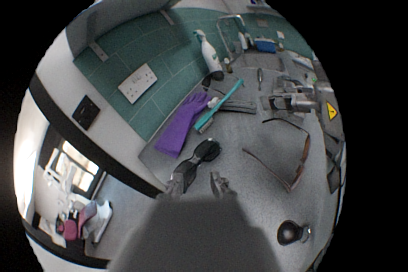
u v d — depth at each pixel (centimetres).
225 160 22.3
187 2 17.6
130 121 36.1
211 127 29.3
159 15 19.3
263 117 21.1
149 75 32.8
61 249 22.2
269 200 13.5
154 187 54.2
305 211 7.4
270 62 37.8
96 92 23.8
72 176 125.0
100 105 26.7
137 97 33.6
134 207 164.0
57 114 14.7
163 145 33.6
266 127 19.6
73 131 21.7
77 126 23.1
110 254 137.4
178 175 15.1
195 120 34.8
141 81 31.9
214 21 34.8
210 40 42.2
